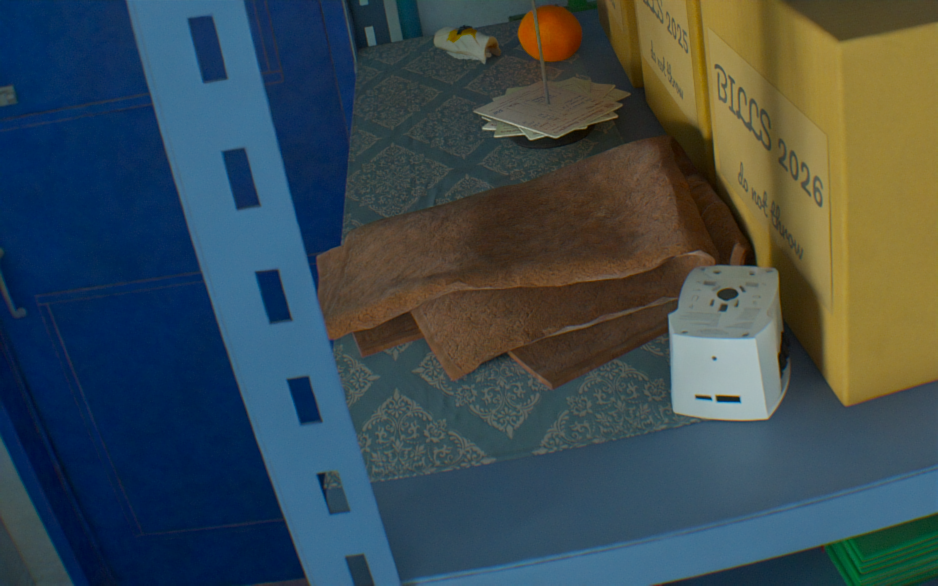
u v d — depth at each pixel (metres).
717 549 0.464
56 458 2.240
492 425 0.550
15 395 2.137
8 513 2.163
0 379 2.083
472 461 0.524
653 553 0.460
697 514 0.465
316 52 2.029
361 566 0.461
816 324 0.542
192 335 2.191
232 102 0.368
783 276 0.587
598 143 0.876
